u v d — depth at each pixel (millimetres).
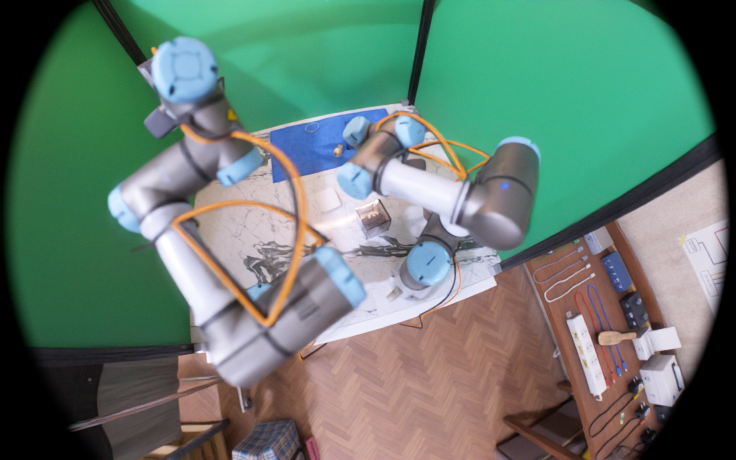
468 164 687
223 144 205
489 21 396
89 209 294
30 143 173
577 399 484
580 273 668
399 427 1005
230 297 189
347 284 202
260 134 863
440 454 918
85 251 271
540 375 1089
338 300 198
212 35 485
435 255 426
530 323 1250
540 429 837
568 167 344
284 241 653
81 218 273
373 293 589
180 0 367
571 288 641
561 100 314
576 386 495
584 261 689
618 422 405
